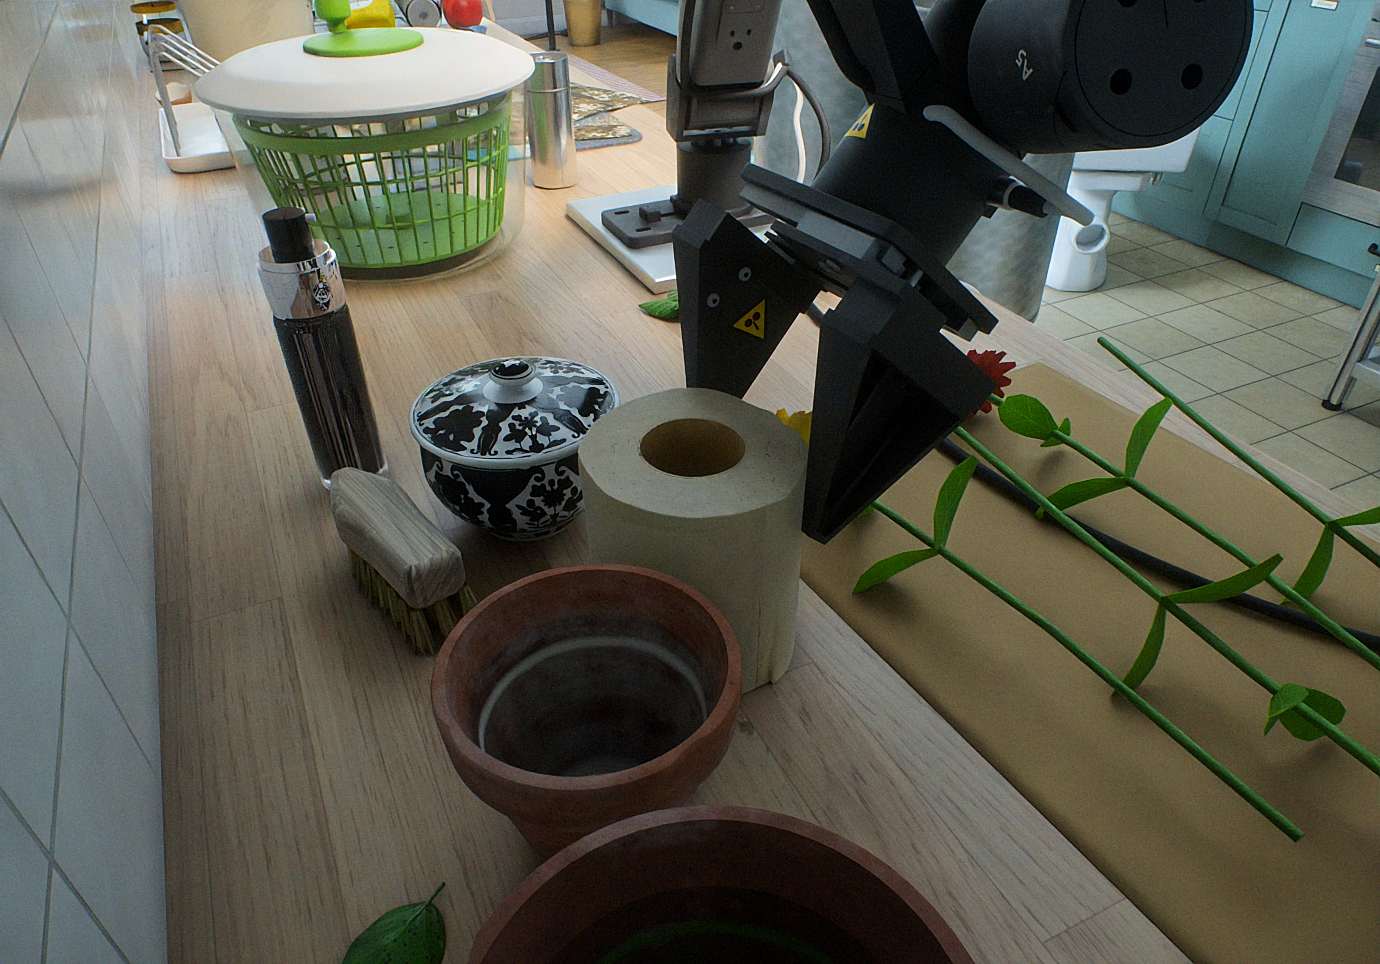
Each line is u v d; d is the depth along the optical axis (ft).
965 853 1.123
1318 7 8.428
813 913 0.774
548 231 2.801
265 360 2.168
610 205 2.850
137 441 1.764
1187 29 0.876
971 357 1.801
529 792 0.868
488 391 1.524
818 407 1.111
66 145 1.959
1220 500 1.675
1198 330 8.720
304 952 1.039
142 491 1.670
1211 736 1.255
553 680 1.147
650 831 0.760
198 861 1.132
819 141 5.555
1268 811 1.074
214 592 1.523
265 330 2.294
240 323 2.328
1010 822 1.156
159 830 1.152
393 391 2.042
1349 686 1.322
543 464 1.445
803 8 5.252
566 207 2.890
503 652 1.087
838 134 5.454
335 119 2.175
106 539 1.317
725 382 1.410
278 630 1.449
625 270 2.555
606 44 19.758
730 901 0.799
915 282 1.075
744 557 1.175
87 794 0.940
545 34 20.721
